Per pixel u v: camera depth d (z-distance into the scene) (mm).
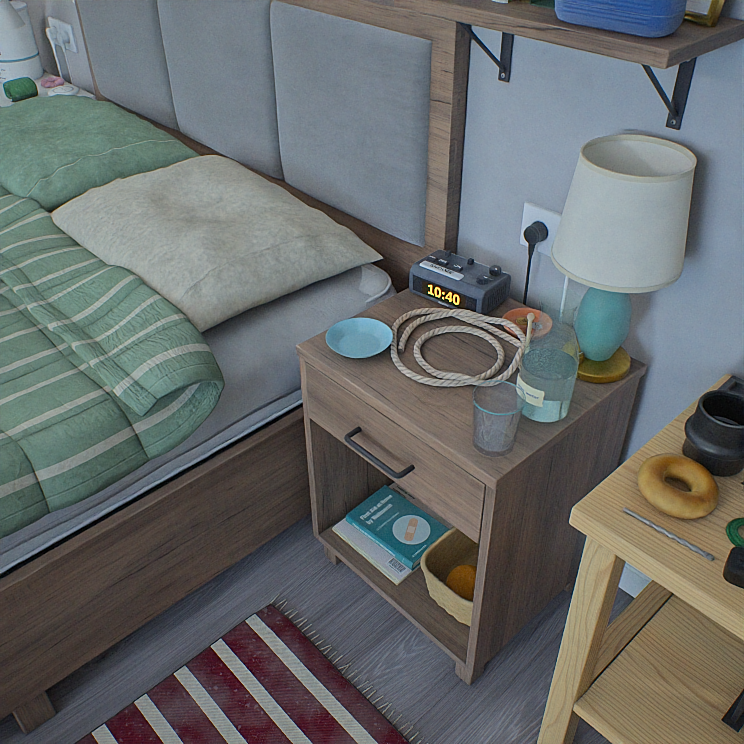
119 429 1224
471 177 1480
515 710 1426
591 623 1103
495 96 1357
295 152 1743
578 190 1100
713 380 1273
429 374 1292
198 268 1398
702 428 1016
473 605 1295
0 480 1119
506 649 1527
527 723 1406
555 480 1257
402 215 1571
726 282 1182
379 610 1602
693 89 1095
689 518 967
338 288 1553
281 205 1591
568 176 1314
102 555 1309
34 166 1813
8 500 1129
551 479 1243
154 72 2072
